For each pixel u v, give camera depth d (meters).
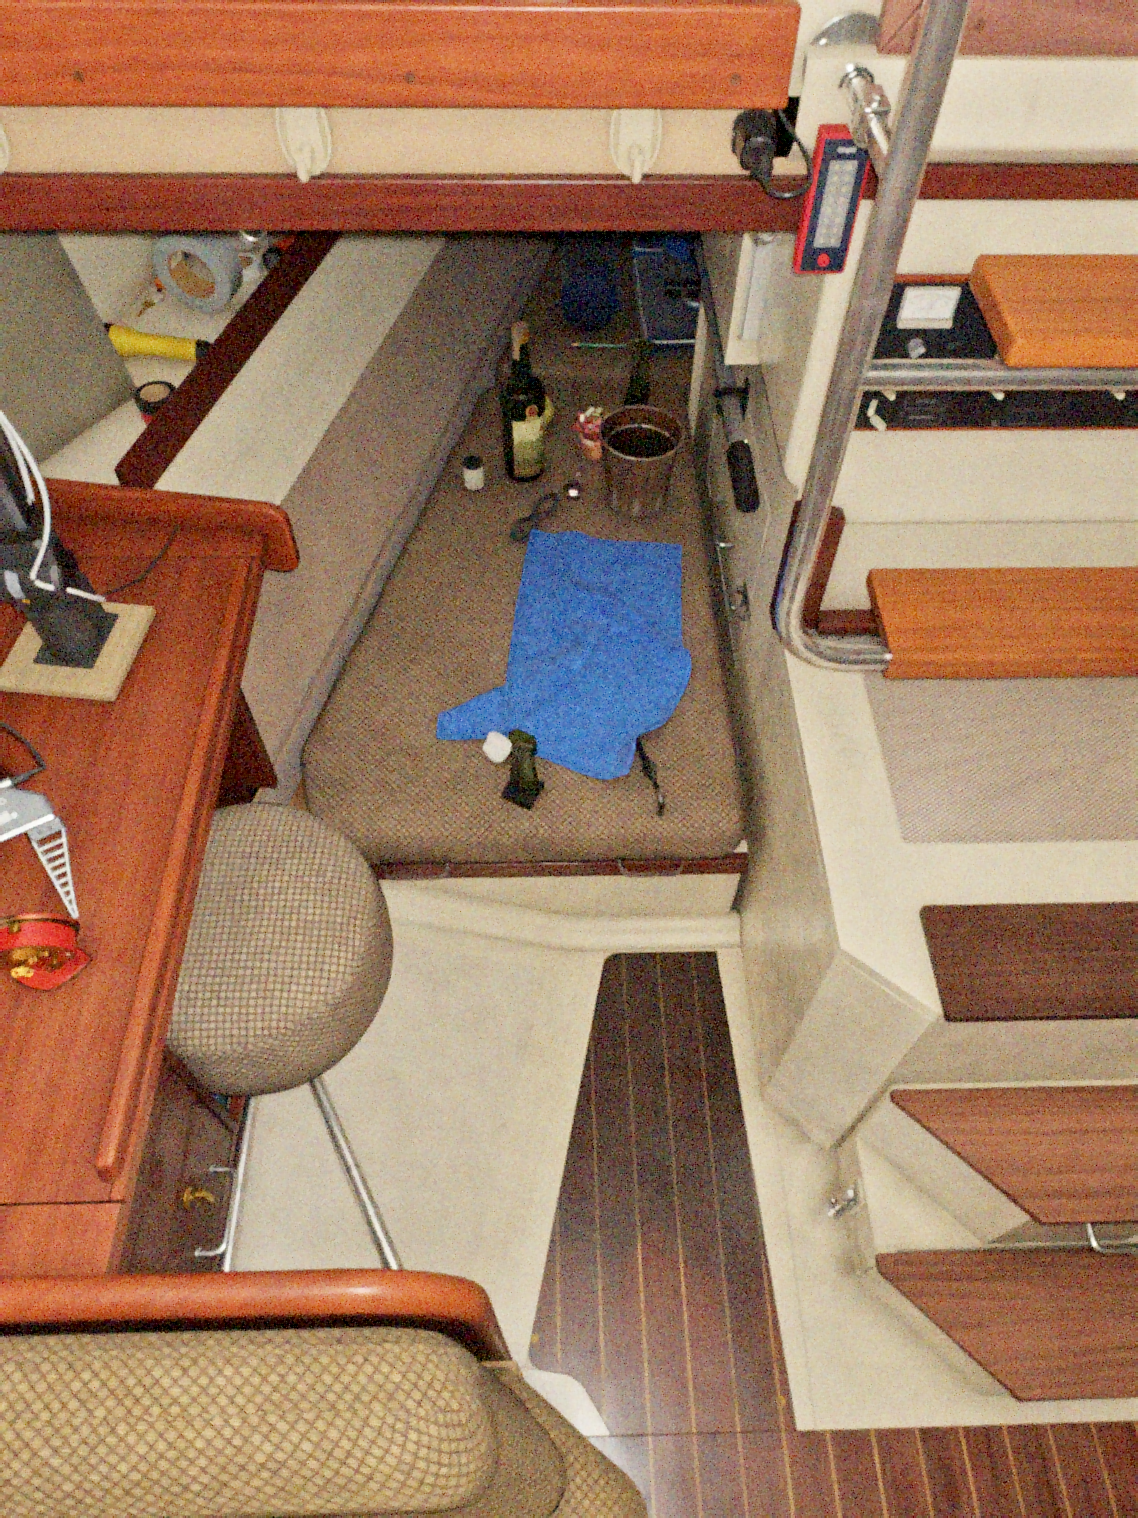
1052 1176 1.302
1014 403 1.249
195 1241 1.268
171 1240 1.191
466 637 1.822
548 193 1.027
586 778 1.650
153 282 1.779
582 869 1.690
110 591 1.360
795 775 1.445
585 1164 1.661
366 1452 0.818
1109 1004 1.174
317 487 1.791
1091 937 1.222
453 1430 0.840
